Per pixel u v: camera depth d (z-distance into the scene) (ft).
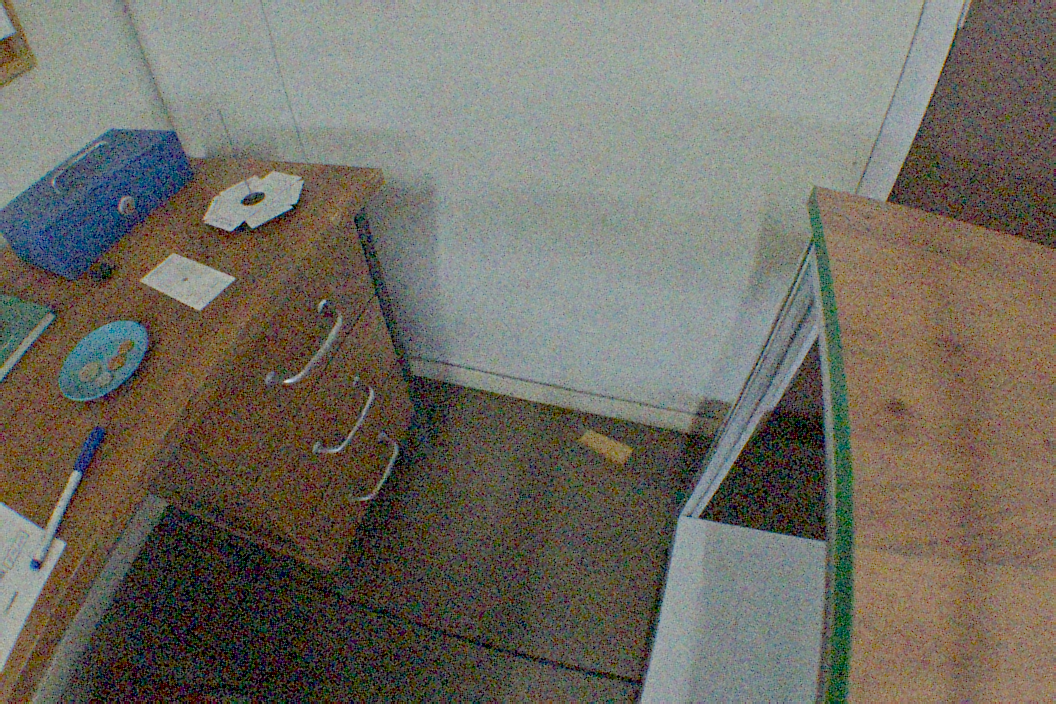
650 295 3.228
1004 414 0.877
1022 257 1.221
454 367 4.357
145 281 1.858
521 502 3.811
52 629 0.999
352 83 2.622
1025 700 0.521
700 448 4.067
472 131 2.688
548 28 2.164
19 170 2.160
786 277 2.827
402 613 3.259
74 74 2.305
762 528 3.590
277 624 3.167
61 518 1.178
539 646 3.112
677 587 2.661
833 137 2.154
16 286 1.896
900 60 1.788
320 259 2.169
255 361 1.885
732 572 2.697
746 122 2.243
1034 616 0.607
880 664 0.607
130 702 1.590
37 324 1.650
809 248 1.512
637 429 4.205
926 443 0.849
